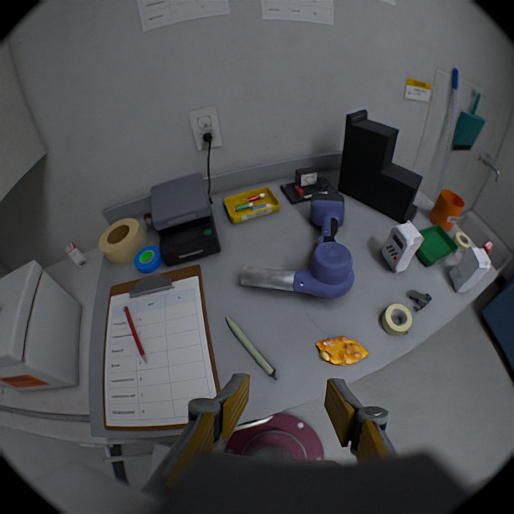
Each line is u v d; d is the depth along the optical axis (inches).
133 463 28.47
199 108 18.88
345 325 14.15
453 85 20.53
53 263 24.84
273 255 18.90
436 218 18.95
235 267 18.38
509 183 36.09
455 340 40.00
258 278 15.39
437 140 29.34
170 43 13.35
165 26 11.97
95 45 10.69
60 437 9.59
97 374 12.39
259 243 19.96
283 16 13.57
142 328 14.92
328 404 4.95
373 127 17.38
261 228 21.23
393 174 18.40
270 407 11.10
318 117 22.86
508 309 30.07
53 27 7.11
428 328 12.83
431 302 14.14
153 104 17.07
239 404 4.57
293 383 11.98
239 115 20.60
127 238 19.29
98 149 17.94
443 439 25.14
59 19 6.85
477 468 15.67
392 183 18.38
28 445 11.25
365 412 3.29
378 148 17.41
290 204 23.35
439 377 35.30
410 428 29.63
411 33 15.14
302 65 17.92
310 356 13.03
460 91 22.03
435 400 32.05
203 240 17.71
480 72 18.82
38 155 13.71
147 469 27.99
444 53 16.95
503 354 31.81
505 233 41.56
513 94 22.14
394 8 12.64
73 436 9.97
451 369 35.57
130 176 21.44
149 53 13.39
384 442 2.22
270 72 17.93
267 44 15.66
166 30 12.29
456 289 14.19
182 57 14.70
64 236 22.91
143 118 17.69
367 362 12.19
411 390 35.31
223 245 20.16
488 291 46.18
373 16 13.79
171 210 17.60
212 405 3.69
